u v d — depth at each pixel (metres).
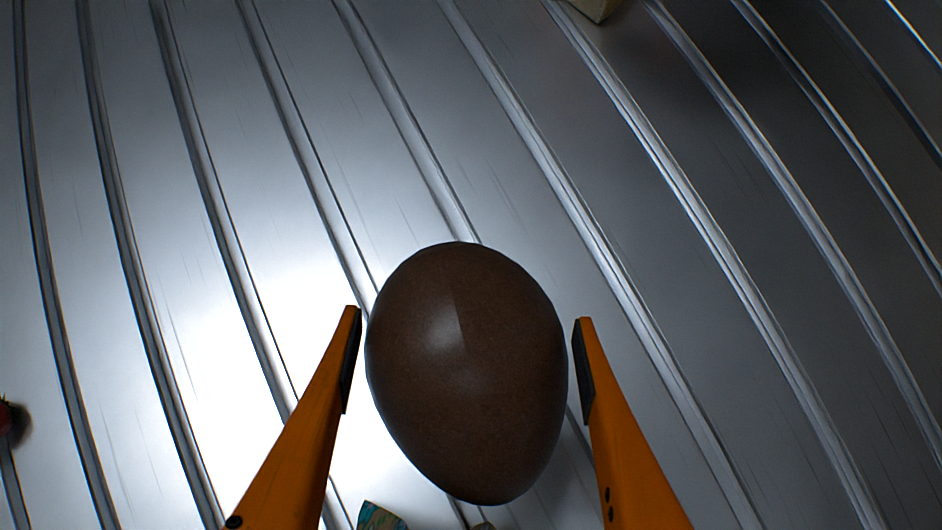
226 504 0.270
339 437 0.279
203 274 0.308
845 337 0.283
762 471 0.265
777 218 0.305
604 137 0.324
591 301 0.295
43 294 0.309
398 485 0.271
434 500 0.269
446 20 0.353
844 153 0.316
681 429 0.274
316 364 0.291
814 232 0.311
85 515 0.269
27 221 0.324
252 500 0.121
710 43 0.342
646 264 0.300
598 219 0.309
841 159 0.315
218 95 0.344
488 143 0.325
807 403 0.285
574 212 0.323
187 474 0.276
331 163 0.325
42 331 0.301
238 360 0.293
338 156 0.326
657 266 0.299
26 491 0.273
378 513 0.239
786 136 0.320
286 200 0.319
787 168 0.314
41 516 0.269
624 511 0.125
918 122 0.323
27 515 0.270
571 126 0.326
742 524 0.269
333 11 0.360
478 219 0.311
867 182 0.310
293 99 0.340
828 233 0.301
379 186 0.319
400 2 0.360
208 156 0.332
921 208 0.304
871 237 0.299
